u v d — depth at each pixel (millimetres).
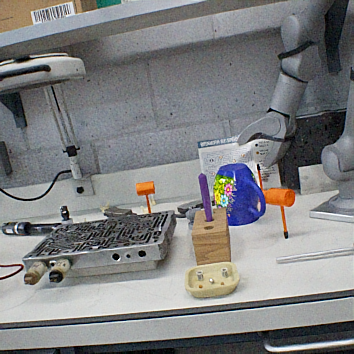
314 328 578
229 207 854
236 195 841
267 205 959
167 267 727
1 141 1202
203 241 691
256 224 853
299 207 905
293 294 563
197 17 1025
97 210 1190
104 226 817
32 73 585
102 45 1113
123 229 786
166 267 728
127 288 674
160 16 917
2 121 1203
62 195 1218
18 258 907
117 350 627
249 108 1112
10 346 613
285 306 541
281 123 890
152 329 574
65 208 977
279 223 834
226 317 556
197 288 626
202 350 1335
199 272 654
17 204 1244
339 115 978
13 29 893
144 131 1166
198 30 1075
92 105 1160
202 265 664
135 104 1145
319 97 1083
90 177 1189
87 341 593
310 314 540
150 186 975
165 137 1160
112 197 1201
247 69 1086
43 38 909
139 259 681
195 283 642
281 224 827
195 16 1004
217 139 1139
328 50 1033
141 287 669
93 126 1176
